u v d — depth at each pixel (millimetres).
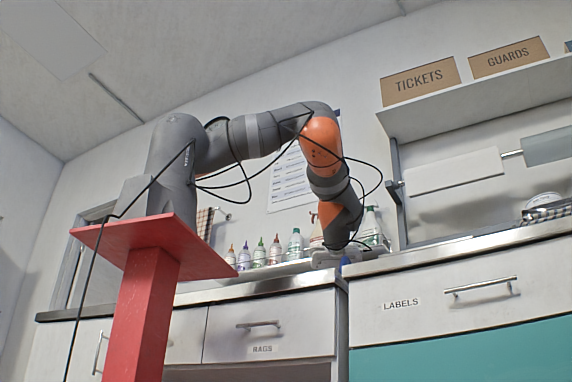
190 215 1129
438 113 1843
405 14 2517
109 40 2788
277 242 2050
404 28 2469
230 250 2167
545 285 870
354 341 1044
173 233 993
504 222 1597
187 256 1093
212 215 2356
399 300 1039
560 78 1597
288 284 1206
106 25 2681
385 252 1755
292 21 2642
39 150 3769
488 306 918
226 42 2801
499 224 1530
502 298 910
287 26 2676
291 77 2768
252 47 2830
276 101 2714
